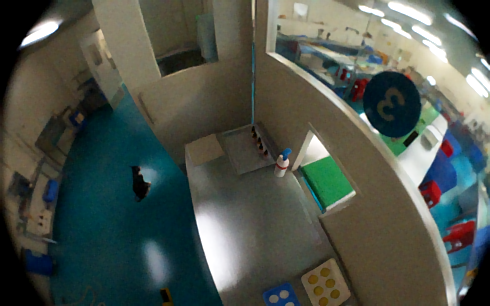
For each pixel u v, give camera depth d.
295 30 3.437
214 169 0.927
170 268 1.106
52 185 1.146
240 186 0.862
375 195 0.369
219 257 0.632
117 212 1.383
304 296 0.502
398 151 0.991
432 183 1.071
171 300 0.897
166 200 1.535
